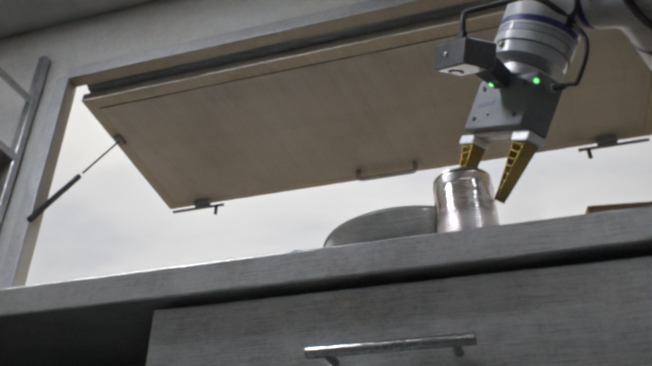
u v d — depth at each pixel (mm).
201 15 1992
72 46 2109
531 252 662
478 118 856
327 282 724
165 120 2120
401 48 1840
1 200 1784
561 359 619
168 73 2001
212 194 2438
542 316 645
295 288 740
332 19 1793
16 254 1689
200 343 744
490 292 673
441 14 1785
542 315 645
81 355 959
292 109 2055
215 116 2095
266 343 719
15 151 1871
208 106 2059
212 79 1969
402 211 874
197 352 739
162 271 788
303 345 705
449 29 1783
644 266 641
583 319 632
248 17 1921
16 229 1736
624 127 2062
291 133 2147
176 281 774
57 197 1820
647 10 731
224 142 2196
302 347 704
